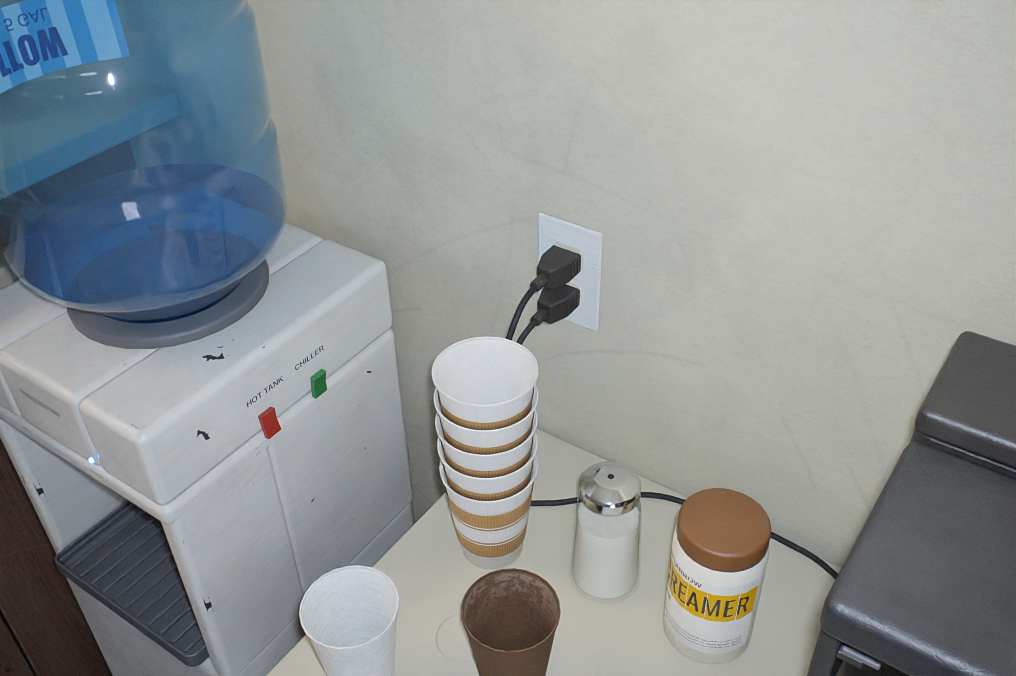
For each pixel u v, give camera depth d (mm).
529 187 909
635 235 866
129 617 1088
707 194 798
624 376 969
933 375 766
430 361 1149
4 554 1330
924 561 509
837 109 697
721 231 810
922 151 677
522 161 897
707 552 760
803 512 925
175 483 880
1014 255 679
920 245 715
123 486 913
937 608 487
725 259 822
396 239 1065
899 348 770
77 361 911
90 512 1185
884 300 756
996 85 628
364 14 916
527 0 801
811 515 921
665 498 990
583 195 876
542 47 817
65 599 1450
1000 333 715
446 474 875
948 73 641
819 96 699
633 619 882
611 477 837
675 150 794
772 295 814
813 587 905
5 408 993
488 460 821
